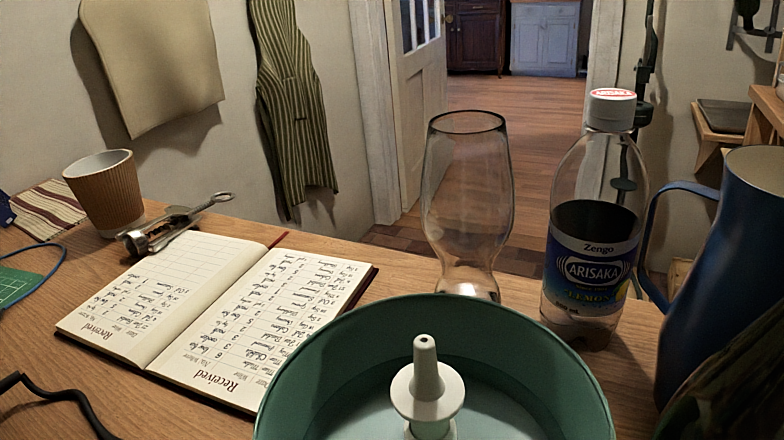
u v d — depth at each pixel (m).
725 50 1.332
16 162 0.849
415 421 0.226
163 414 0.357
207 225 0.646
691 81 1.427
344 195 2.069
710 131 1.207
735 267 0.230
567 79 4.737
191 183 1.284
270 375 0.374
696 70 1.404
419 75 2.390
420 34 5.133
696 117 1.332
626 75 1.519
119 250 0.605
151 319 0.447
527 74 5.012
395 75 2.074
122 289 0.498
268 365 0.384
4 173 0.830
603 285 0.331
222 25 1.289
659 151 1.588
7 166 0.834
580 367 0.267
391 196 2.304
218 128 1.344
